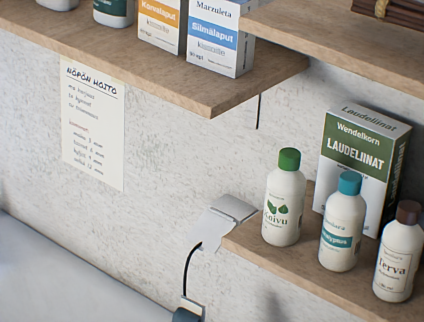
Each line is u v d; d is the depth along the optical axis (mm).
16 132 1746
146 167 1542
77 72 1564
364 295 1108
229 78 1178
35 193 1780
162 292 1641
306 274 1139
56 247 1783
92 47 1236
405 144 1161
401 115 1186
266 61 1226
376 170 1164
